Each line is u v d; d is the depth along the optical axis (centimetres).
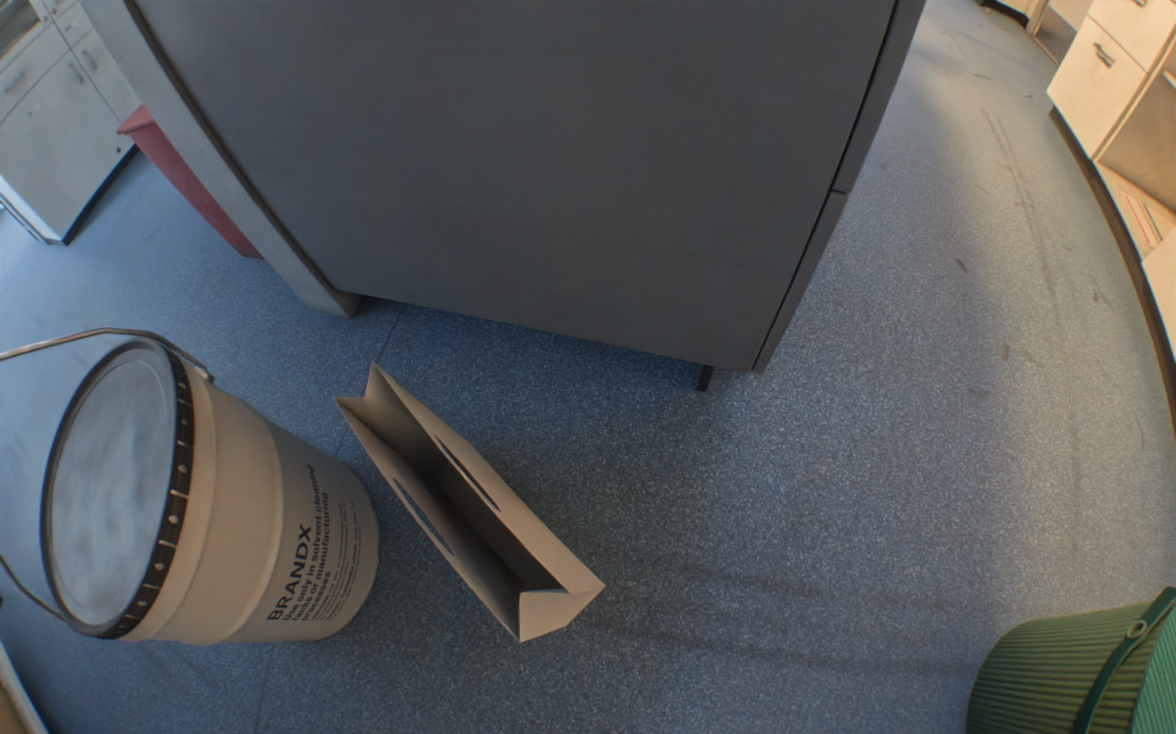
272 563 38.9
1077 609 51.2
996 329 77.2
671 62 28.2
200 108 37.5
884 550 60.7
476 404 73.5
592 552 62.8
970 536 60.1
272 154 44.3
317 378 76.4
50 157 87.7
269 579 38.4
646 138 34.8
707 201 39.2
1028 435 66.9
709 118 31.6
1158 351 72.0
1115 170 91.2
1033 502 61.3
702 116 31.6
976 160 102.3
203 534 29.7
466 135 38.2
